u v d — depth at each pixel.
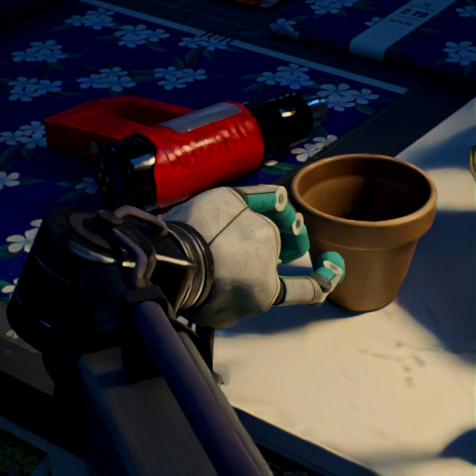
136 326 0.605
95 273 0.701
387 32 1.559
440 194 1.215
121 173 1.205
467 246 1.139
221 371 0.999
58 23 1.652
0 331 1.101
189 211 0.843
